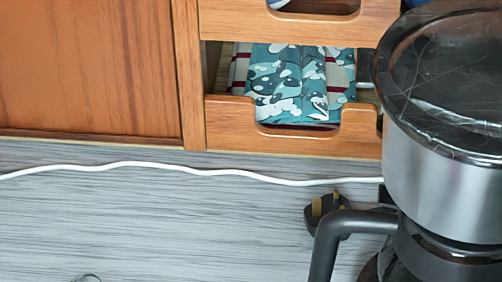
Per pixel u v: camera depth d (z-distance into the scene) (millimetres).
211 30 1019
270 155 1137
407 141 751
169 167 1120
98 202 1093
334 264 933
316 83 1159
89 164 1131
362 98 1189
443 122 720
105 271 1030
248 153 1138
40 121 1140
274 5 1029
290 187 1104
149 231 1065
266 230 1064
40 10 1030
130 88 1093
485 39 773
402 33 786
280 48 1206
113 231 1066
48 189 1106
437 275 848
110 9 1021
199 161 1132
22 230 1068
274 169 1122
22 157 1139
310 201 1090
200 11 1004
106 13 1025
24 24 1045
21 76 1096
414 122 721
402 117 726
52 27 1044
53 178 1117
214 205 1088
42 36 1054
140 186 1108
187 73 1060
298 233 1061
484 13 794
